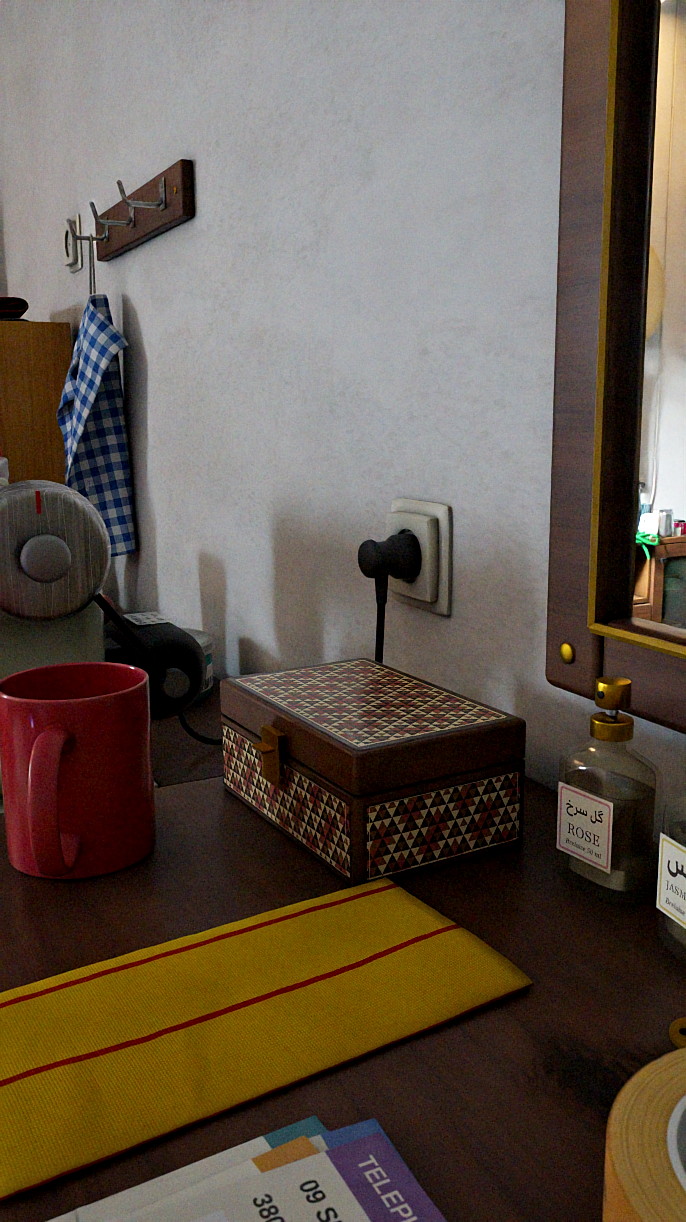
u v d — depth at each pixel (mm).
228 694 632
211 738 917
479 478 695
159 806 628
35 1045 382
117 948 463
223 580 1168
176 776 848
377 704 583
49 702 512
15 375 1630
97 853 531
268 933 461
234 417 1088
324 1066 375
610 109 512
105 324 1359
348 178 817
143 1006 408
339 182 830
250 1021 399
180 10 1113
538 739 664
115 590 1618
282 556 1010
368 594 855
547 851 559
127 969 433
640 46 508
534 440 638
